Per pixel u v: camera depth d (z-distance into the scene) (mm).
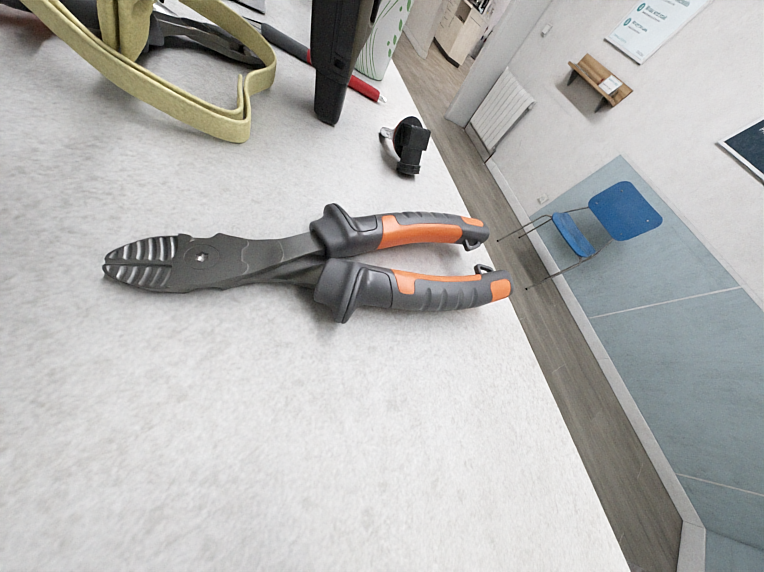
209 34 122
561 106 1785
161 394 59
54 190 67
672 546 1144
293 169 120
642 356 1443
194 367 65
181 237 71
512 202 2246
